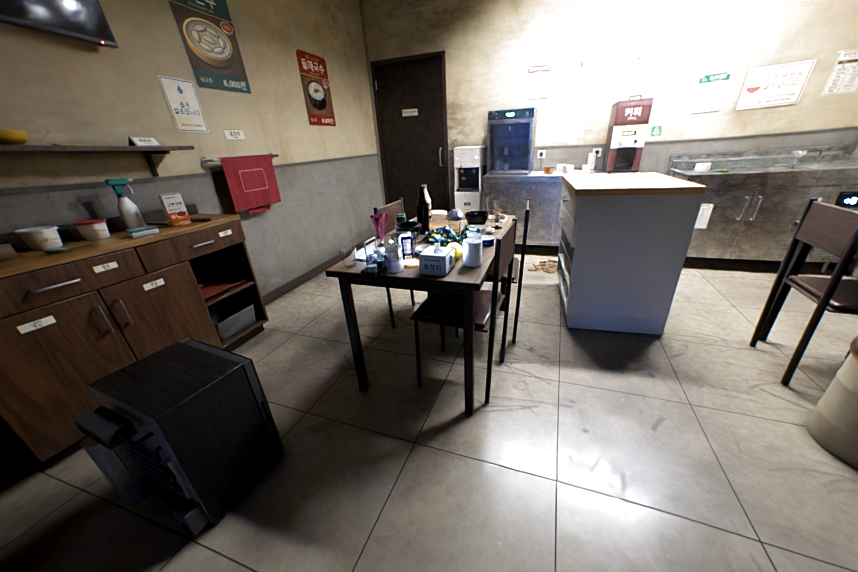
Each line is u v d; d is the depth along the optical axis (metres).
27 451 1.344
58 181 1.594
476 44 3.407
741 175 2.625
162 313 1.692
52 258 1.319
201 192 2.198
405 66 3.724
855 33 2.594
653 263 1.921
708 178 2.700
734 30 2.773
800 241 1.753
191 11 2.059
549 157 3.608
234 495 1.204
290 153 2.894
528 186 3.310
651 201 1.788
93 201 1.706
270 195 2.616
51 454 1.381
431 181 4.182
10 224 1.477
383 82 3.878
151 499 1.168
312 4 2.973
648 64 3.020
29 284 1.273
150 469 1.088
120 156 1.792
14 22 1.396
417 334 1.625
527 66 3.335
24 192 1.502
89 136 1.678
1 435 1.364
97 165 1.712
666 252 1.878
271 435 1.323
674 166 3.187
